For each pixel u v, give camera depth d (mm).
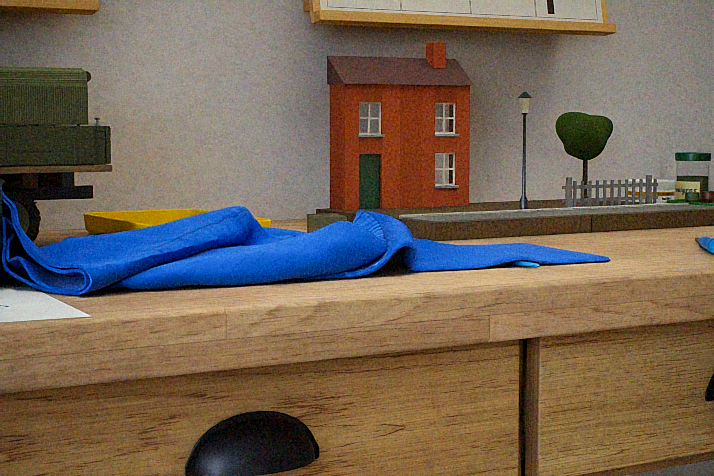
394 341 933
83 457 882
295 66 1607
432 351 1018
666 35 1907
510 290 981
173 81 1529
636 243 1313
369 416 994
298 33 1606
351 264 1026
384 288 968
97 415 885
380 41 1665
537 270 1082
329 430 977
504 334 982
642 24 1882
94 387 882
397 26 1601
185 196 1547
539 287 995
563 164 1829
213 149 1561
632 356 1123
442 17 1616
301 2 1605
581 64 1832
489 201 1770
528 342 1084
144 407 901
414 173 1555
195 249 998
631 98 1882
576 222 1424
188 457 921
